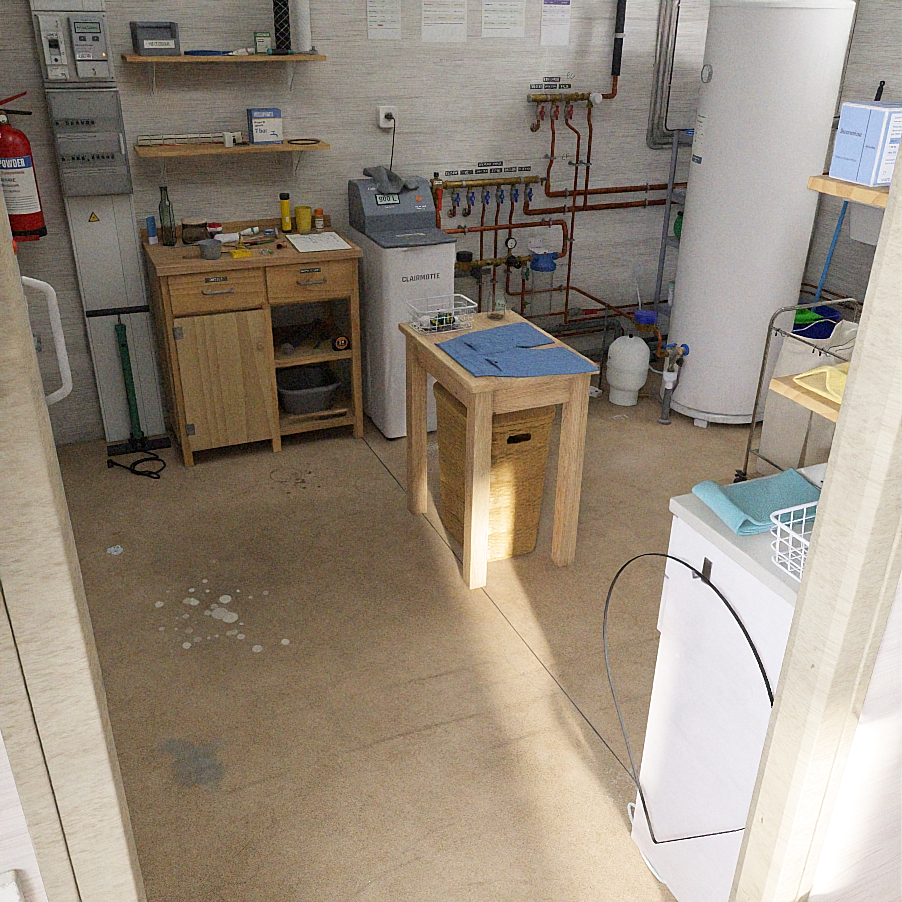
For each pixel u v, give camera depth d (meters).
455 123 4.010
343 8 3.621
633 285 4.780
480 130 4.072
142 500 3.468
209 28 3.455
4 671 0.760
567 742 2.368
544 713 2.463
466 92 3.972
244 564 3.087
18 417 0.682
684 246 3.980
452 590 2.971
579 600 2.933
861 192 1.202
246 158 3.709
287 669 2.607
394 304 3.686
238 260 3.421
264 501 3.477
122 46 3.362
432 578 3.031
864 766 1.471
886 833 1.607
